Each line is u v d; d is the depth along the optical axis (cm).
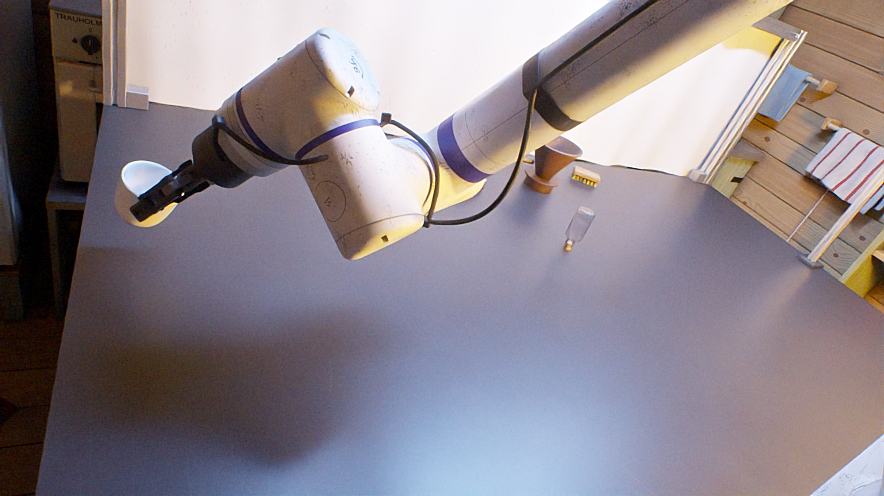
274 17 114.7
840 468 88.0
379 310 83.5
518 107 55.2
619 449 75.8
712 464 79.2
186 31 108.6
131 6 103.7
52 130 175.4
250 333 71.6
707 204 178.4
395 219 55.1
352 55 57.9
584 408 80.3
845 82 204.0
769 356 110.2
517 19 135.3
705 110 181.1
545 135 56.7
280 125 56.6
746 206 237.1
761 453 84.8
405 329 81.9
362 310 82.3
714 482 76.4
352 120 55.3
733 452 82.9
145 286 72.3
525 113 55.1
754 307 126.6
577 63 50.5
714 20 44.1
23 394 135.4
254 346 70.0
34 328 151.6
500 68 142.5
